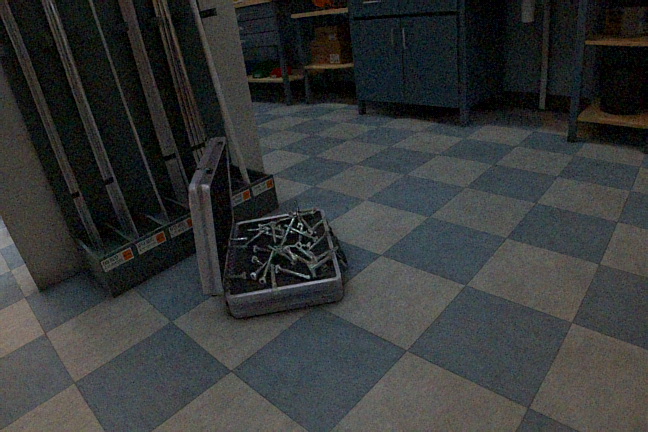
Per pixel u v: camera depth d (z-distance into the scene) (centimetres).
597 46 222.1
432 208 159.9
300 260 121.1
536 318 101.2
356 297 118.1
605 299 103.2
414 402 84.6
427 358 94.9
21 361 106.7
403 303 113.3
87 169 140.0
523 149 205.4
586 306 102.1
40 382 99.0
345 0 286.1
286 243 133.9
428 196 169.5
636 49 210.8
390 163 206.7
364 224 154.9
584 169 176.6
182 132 164.9
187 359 102.8
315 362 98.0
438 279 120.8
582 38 183.3
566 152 196.3
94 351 108.1
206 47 153.2
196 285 131.9
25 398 94.5
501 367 89.4
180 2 149.4
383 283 122.3
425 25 233.9
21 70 116.9
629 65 202.5
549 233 134.7
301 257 122.2
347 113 306.9
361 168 205.0
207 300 124.3
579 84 193.4
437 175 187.3
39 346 111.8
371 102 331.0
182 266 143.2
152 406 90.1
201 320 116.2
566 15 231.6
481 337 98.4
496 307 107.0
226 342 107.2
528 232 136.9
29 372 102.6
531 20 210.7
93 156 140.5
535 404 79.6
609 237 128.0
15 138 121.5
